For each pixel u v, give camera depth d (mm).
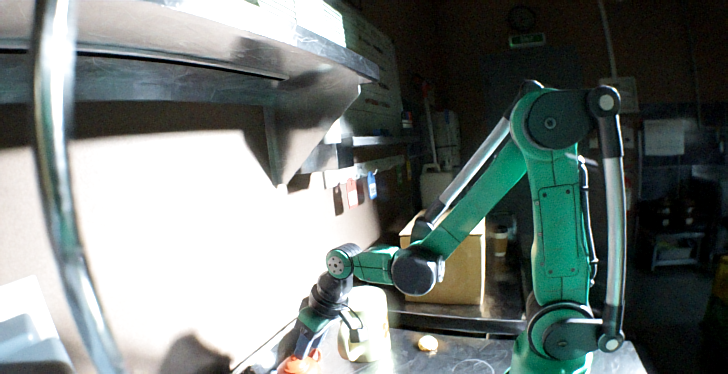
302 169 644
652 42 1690
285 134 572
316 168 627
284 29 265
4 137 179
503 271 848
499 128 285
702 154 1636
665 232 1724
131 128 329
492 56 2440
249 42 299
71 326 237
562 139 189
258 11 231
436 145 2080
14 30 115
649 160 1933
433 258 301
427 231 341
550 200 223
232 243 492
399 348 537
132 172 332
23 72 173
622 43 1842
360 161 967
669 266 1769
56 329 219
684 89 1628
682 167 1769
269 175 586
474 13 2415
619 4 1753
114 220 307
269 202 583
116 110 307
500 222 2738
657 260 1763
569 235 219
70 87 245
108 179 301
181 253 398
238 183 511
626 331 1300
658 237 1707
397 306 755
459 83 2647
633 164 2026
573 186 211
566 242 221
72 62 204
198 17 177
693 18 1401
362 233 961
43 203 55
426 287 293
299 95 575
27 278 195
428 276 289
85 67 227
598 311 1585
